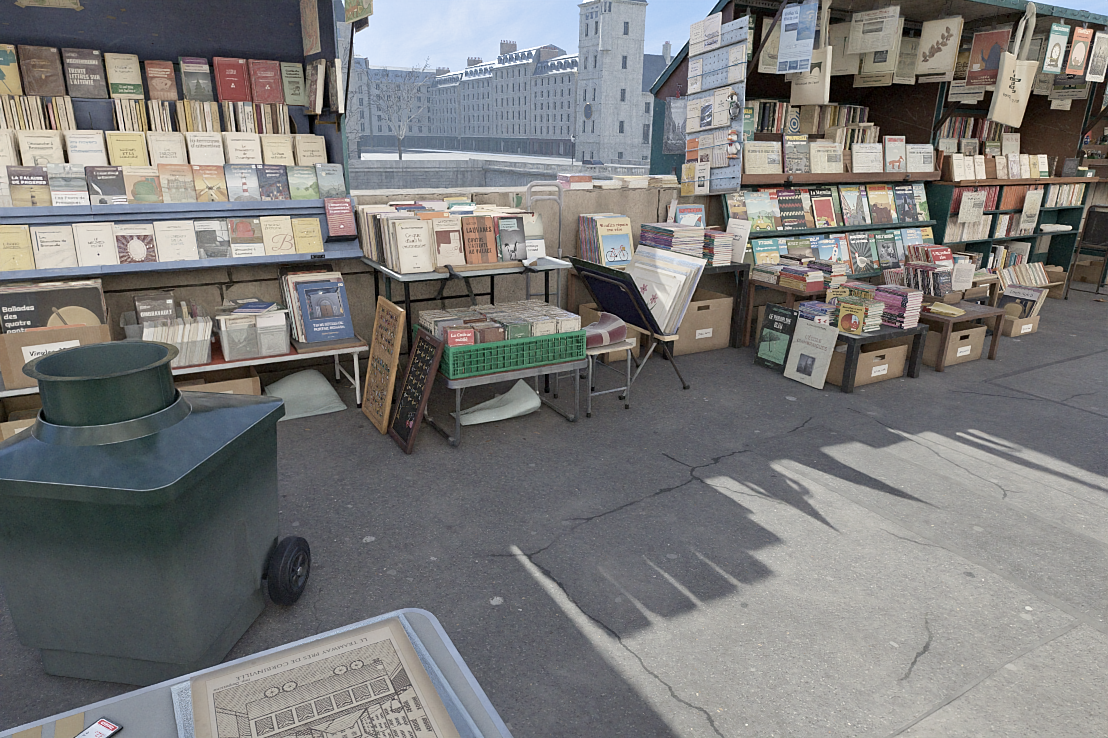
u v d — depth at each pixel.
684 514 2.326
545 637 1.744
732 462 2.707
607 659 1.674
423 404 2.693
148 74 3.177
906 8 4.391
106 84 3.167
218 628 1.586
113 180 2.757
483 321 2.876
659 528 2.240
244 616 1.732
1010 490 2.527
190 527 1.456
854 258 4.736
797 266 3.949
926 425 3.095
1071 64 4.579
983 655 1.709
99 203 2.731
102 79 3.099
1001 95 4.265
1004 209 5.514
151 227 2.806
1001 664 1.680
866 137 5.267
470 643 1.719
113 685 1.569
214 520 1.540
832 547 2.152
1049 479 2.615
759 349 3.870
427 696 0.587
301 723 0.558
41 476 1.361
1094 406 3.356
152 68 3.184
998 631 1.794
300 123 3.505
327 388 3.295
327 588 1.916
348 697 0.585
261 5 3.157
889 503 2.421
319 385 3.299
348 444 2.804
